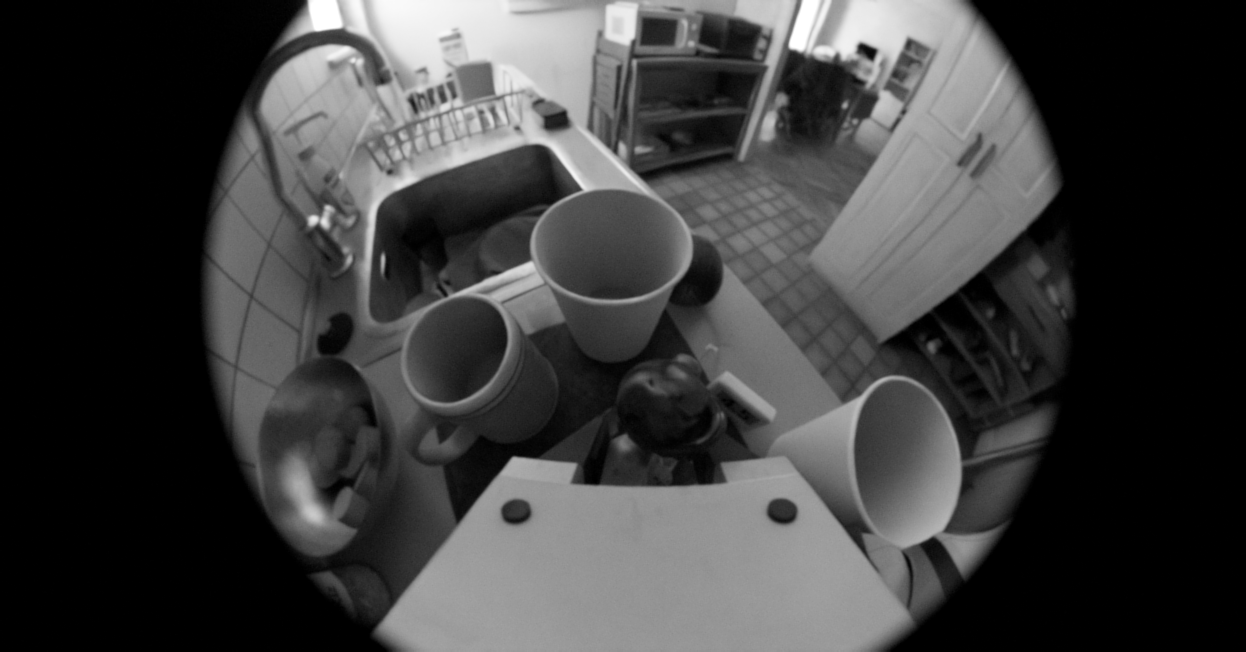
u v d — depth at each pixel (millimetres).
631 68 1293
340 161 459
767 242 1727
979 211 681
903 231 1020
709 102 1838
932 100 675
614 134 1558
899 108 3800
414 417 147
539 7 1081
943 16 2236
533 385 191
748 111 1925
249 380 138
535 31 1196
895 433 171
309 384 176
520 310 312
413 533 167
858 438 206
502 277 340
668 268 244
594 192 223
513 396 166
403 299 409
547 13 1145
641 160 1878
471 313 195
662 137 2141
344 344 259
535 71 1380
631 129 1571
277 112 225
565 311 202
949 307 1133
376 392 179
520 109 534
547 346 285
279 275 228
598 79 1497
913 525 109
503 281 337
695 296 300
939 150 741
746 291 353
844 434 139
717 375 286
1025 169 455
